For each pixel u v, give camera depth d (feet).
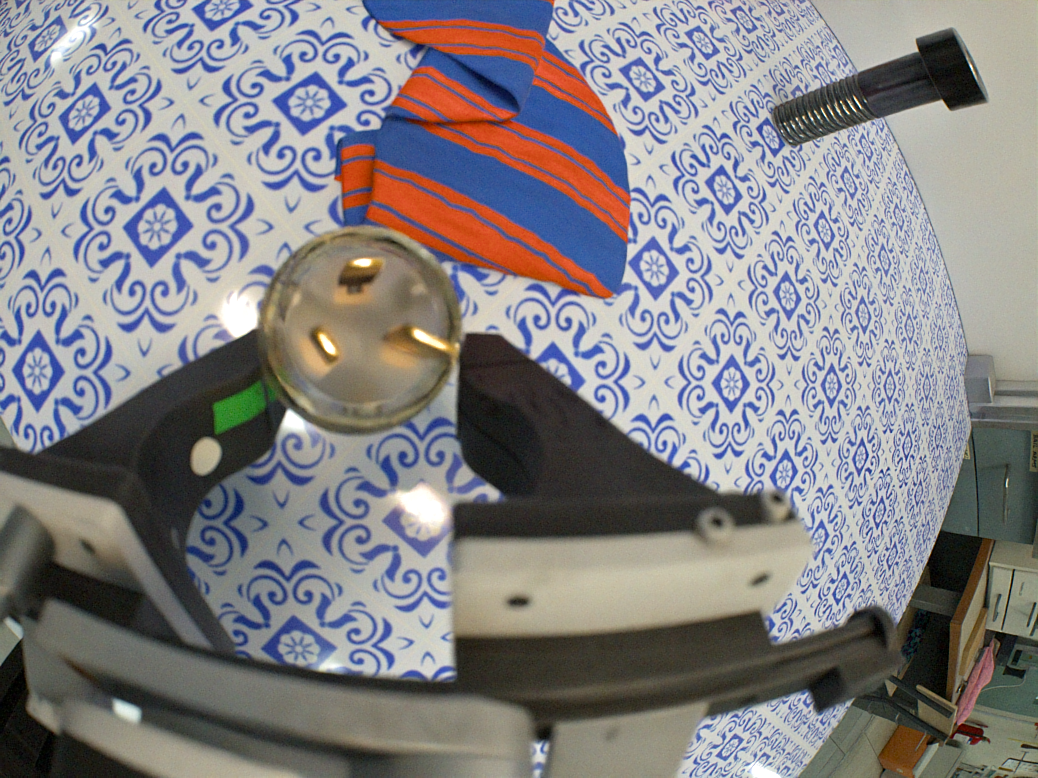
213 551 0.433
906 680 3.783
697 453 0.682
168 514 0.245
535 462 0.282
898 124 1.011
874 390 0.915
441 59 0.492
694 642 0.175
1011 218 0.856
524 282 0.572
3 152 0.287
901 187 1.043
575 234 0.553
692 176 0.681
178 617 0.182
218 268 0.436
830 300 0.832
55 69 0.306
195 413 0.277
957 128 0.845
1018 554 1.825
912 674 3.776
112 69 0.352
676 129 0.671
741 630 0.179
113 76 0.354
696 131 0.689
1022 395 1.108
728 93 0.727
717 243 0.699
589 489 0.234
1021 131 0.645
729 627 0.181
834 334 0.837
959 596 2.064
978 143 0.812
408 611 0.518
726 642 0.175
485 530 0.168
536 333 0.579
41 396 0.346
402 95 0.474
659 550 0.164
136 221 0.393
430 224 0.476
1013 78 0.555
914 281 1.042
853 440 0.875
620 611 0.173
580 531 0.171
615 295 0.623
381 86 0.498
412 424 0.522
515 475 0.316
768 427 0.748
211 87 0.415
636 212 0.637
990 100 0.680
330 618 0.482
